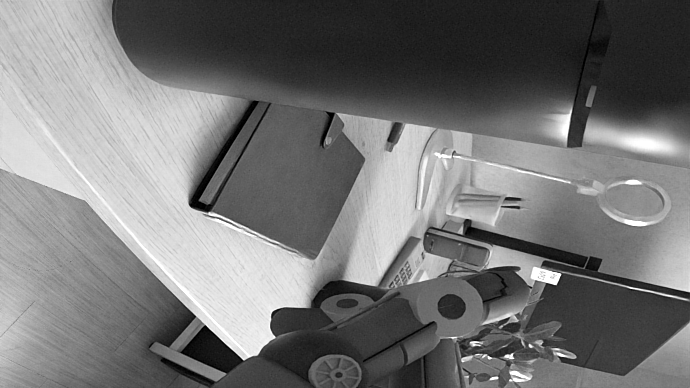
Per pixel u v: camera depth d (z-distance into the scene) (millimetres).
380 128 656
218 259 468
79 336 1365
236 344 557
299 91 250
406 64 208
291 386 161
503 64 191
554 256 1221
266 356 176
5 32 222
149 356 1679
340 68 223
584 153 994
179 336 1678
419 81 212
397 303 201
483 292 214
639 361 1128
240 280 513
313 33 216
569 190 1104
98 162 313
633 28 161
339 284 698
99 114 299
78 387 1416
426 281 205
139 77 314
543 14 177
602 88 163
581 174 1046
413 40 200
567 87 186
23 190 1066
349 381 168
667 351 1488
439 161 923
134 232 365
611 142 180
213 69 258
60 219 1187
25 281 1148
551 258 1228
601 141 181
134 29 257
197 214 419
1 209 1030
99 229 1310
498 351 663
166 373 1799
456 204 1111
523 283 219
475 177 1211
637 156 193
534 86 192
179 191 390
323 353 171
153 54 266
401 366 189
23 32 231
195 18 236
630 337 1044
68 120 281
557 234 1253
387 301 207
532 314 1121
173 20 242
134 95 317
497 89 200
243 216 436
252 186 432
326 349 173
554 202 1160
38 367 1255
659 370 1621
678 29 157
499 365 1766
